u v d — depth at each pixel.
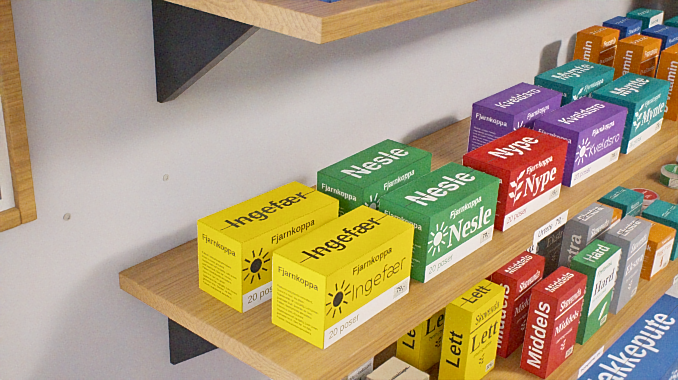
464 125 1.340
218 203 0.998
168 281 0.897
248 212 0.872
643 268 1.570
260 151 1.025
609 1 1.660
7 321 0.825
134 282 0.894
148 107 0.875
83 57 0.799
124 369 0.965
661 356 1.484
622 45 1.415
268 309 0.857
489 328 1.259
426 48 1.229
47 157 0.802
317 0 0.664
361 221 0.865
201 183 0.966
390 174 0.972
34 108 0.776
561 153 1.082
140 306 0.953
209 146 0.958
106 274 0.901
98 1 0.792
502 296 1.261
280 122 1.037
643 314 1.600
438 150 1.245
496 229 1.031
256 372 1.157
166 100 0.872
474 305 1.213
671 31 1.485
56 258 0.846
